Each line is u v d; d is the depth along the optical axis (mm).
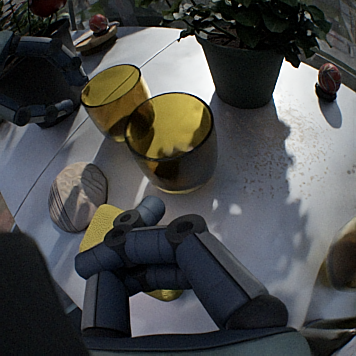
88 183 262
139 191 262
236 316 51
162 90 333
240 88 249
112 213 212
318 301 165
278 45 186
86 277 95
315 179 227
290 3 100
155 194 257
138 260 98
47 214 273
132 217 134
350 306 145
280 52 184
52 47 154
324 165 231
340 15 2386
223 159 260
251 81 233
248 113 284
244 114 285
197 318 188
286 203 223
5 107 152
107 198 266
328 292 166
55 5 198
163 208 149
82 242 204
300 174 234
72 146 318
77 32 604
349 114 255
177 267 105
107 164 288
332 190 216
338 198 210
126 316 81
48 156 321
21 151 349
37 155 330
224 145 269
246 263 205
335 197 211
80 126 334
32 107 181
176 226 95
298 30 143
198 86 323
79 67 189
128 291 100
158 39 422
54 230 260
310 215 211
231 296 56
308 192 222
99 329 68
